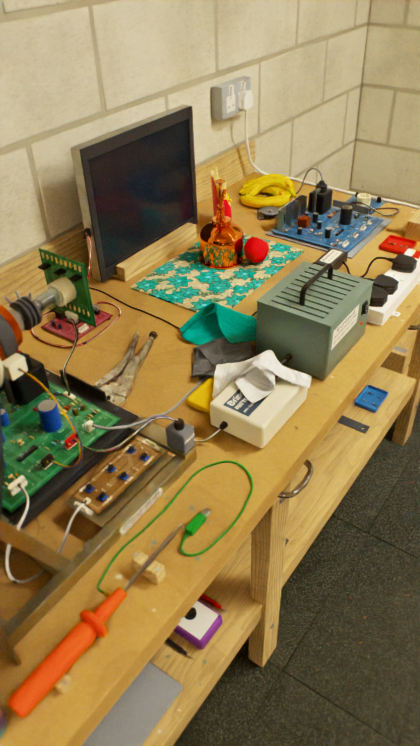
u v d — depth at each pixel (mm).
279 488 904
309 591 1610
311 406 1018
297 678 1428
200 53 1514
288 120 2004
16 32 1074
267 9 1679
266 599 1242
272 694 1400
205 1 1458
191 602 768
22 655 690
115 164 1254
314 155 2255
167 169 1400
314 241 1481
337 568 1663
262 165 1967
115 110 1348
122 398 1026
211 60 1560
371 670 1436
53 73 1173
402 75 2266
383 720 1344
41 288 1330
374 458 1985
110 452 947
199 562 784
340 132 2375
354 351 1136
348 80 2267
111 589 756
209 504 860
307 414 1002
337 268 1374
